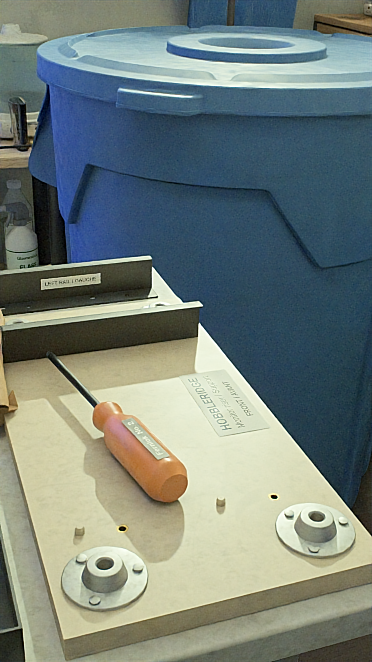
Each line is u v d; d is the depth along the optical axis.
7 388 0.623
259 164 1.102
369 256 1.232
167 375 0.648
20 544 0.490
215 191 1.140
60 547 0.466
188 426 0.582
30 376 0.640
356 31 2.002
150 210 1.188
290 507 0.501
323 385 1.329
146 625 0.421
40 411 0.595
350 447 1.452
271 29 1.600
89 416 0.590
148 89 1.070
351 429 1.436
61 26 2.021
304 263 1.201
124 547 0.467
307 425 1.356
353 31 2.001
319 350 1.289
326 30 2.116
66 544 0.468
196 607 0.428
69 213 1.320
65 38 1.430
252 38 1.412
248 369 1.274
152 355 0.677
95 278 0.812
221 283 1.206
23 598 0.451
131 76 1.087
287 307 1.230
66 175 1.287
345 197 1.154
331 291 1.243
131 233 1.225
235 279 1.201
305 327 1.256
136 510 0.497
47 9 1.993
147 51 1.310
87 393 0.587
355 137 1.114
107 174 1.212
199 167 1.113
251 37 1.413
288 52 1.240
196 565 0.456
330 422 1.381
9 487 0.539
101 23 2.051
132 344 0.690
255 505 0.505
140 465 0.502
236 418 0.593
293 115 1.054
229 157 1.099
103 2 2.030
